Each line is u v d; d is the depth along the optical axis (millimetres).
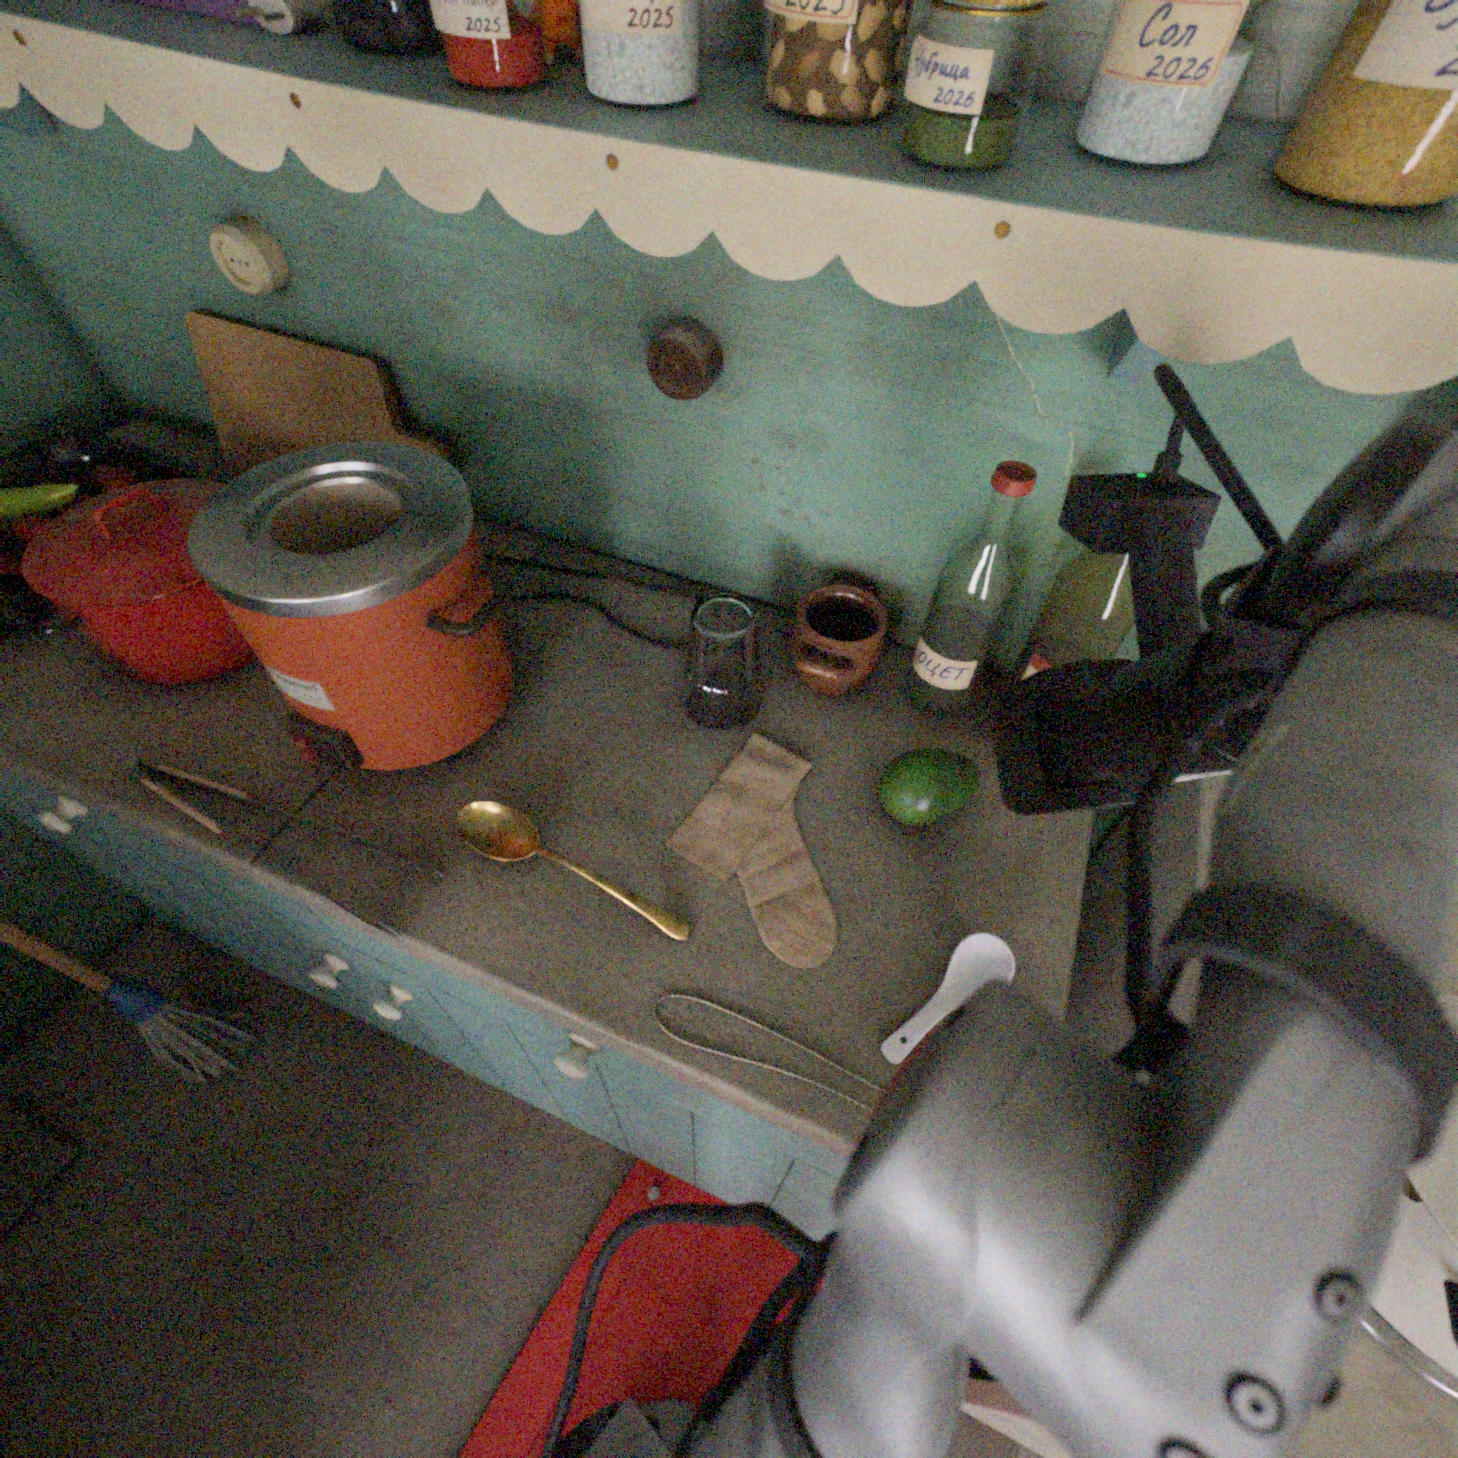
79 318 1047
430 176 477
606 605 906
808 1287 234
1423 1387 454
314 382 914
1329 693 172
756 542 863
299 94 474
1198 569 683
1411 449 217
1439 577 188
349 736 677
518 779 745
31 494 907
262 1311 1109
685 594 916
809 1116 563
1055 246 376
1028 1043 155
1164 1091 163
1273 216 363
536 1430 1027
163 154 802
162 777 735
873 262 413
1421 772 150
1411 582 190
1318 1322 122
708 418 770
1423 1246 417
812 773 760
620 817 722
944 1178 143
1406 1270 431
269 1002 1379
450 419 910
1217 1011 142
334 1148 1237
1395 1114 125
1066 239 372
